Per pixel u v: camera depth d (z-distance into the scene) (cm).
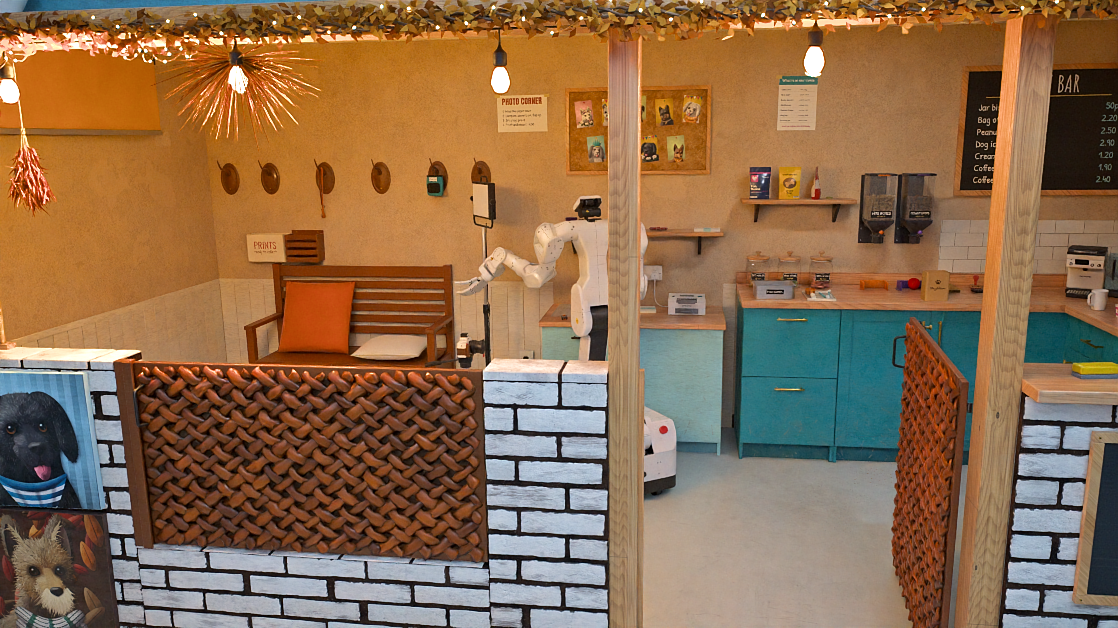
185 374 262.8
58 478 273.9
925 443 290.1
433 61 507.3
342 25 217.1
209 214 542.3
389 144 521.1
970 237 484.1
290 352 532.9
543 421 249.4
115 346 454.1
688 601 329.0
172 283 504.3
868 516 400.6
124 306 461.5
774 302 449.9
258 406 261.5
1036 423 230.3
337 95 519.5
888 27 468.8
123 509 275.8
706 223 503.9
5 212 379.8
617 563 258.3
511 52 499.9
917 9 198.0
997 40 462.5
